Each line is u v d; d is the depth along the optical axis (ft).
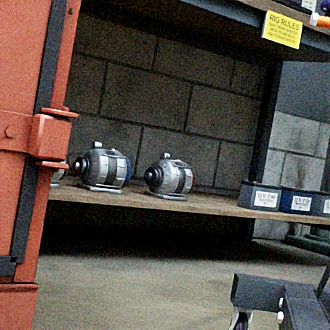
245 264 8.549
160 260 7.784
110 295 5.703
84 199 6.580
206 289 6.619
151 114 9.727
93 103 9.107
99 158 7.214
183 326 5.126
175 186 7.732
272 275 8.079
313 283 8.016
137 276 6.670
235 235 11.097
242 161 10.972
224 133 10.650
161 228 10.114
